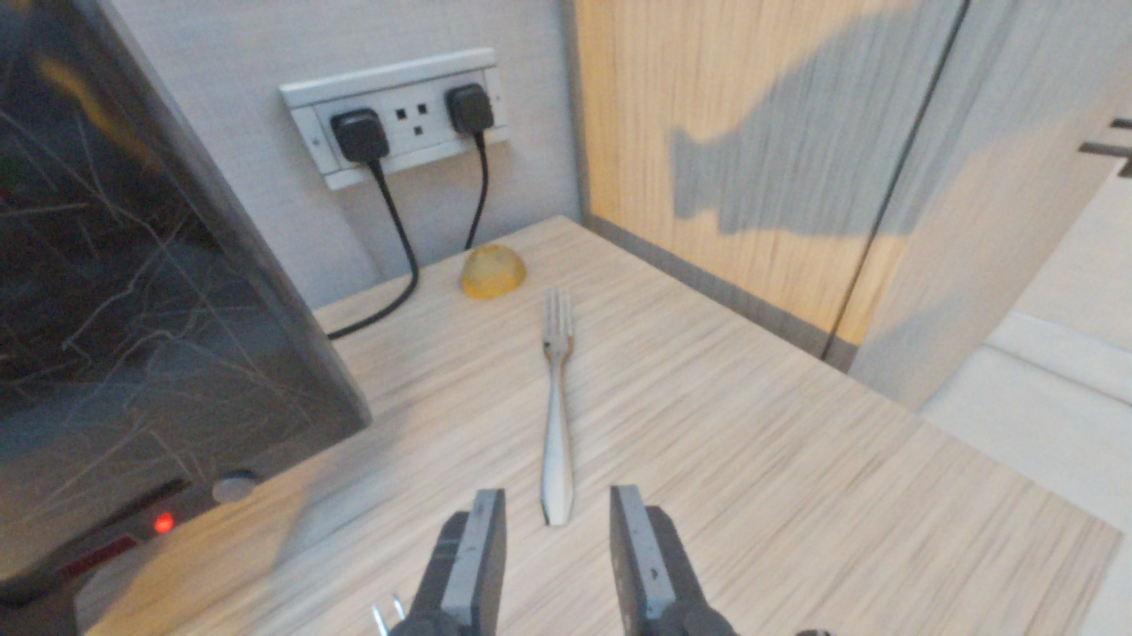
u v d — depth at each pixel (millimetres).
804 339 309
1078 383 806
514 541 192
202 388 129
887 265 240
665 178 359
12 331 99
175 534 213
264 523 212
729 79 271
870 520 182
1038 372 835
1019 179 304
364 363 302
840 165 237
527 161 445
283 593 185
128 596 191
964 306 452
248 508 220
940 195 217
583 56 381
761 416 230
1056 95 251
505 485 214
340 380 155
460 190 418
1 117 84
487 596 79
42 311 100
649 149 361
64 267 99
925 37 185
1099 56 264
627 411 242
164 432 129
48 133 88
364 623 172
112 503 130
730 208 315
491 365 285
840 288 268
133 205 100
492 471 221
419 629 63
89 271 102
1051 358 823
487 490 103
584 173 462
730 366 261
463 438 240
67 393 111
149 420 125
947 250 284
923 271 274
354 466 233
